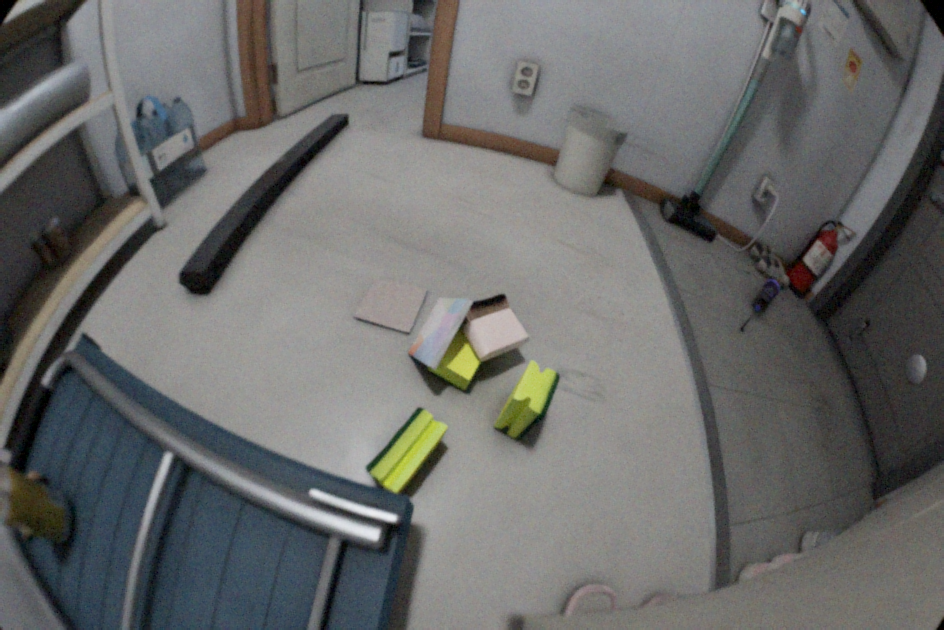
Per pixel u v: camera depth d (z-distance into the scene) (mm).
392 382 448
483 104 930
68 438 148
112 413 197
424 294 553
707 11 446
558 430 441
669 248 852
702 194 980
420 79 1925
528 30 694
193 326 432
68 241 324
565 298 616
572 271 674
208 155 859
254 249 570
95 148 371
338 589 179
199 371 388
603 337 569
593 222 837
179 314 439
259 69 844
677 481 405
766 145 712
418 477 372
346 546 204
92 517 118
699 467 423
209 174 762
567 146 860
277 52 854
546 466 405
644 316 628
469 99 922
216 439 228
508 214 775
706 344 614
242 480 183
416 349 459
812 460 441
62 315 281
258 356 430
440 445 403
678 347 590
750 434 475
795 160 687
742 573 284
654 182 1013
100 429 179
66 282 297
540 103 892
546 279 641
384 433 400
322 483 232
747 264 975
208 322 445
